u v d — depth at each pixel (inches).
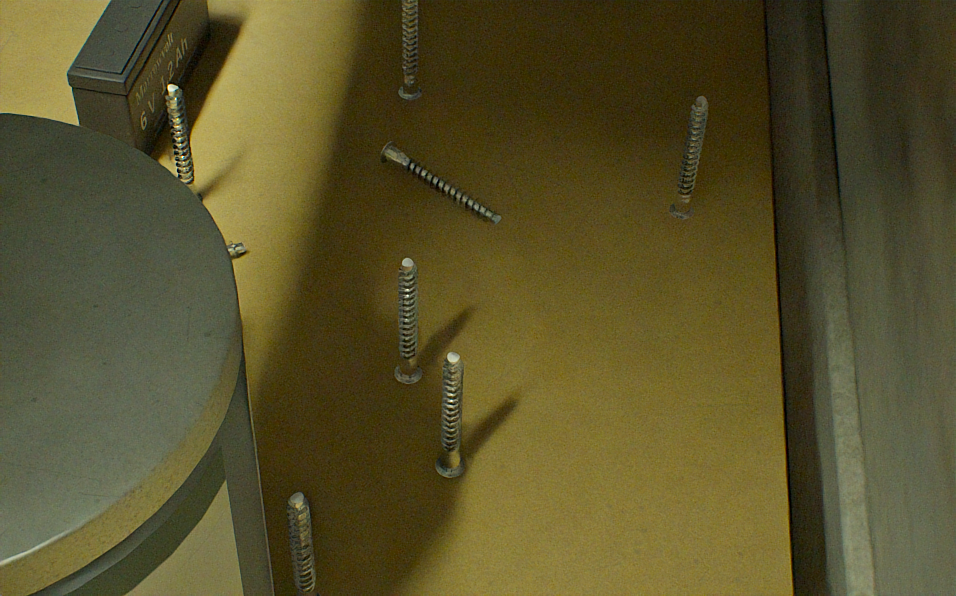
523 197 24.64
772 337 22.72
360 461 20.94
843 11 30.27
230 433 14.51
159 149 25.17
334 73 26.65
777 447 21.32
